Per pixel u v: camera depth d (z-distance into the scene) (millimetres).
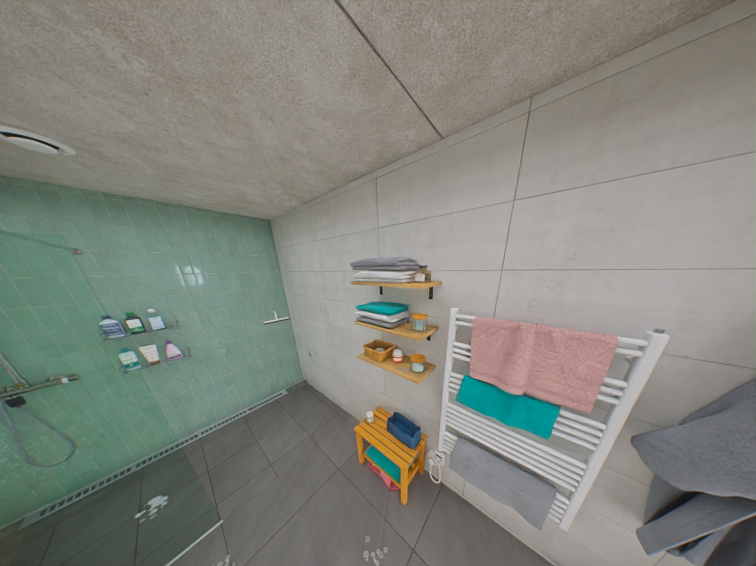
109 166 825
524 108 538
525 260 630
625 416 519
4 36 367
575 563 801
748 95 352
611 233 499
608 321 547
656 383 520
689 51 375
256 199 1238
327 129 630
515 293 674
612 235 499
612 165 469
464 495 1114
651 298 487
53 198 979
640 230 469
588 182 501
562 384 576
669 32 382
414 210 832
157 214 1247
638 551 649
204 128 614
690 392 487
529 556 889
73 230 1036
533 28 372
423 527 996
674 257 449
